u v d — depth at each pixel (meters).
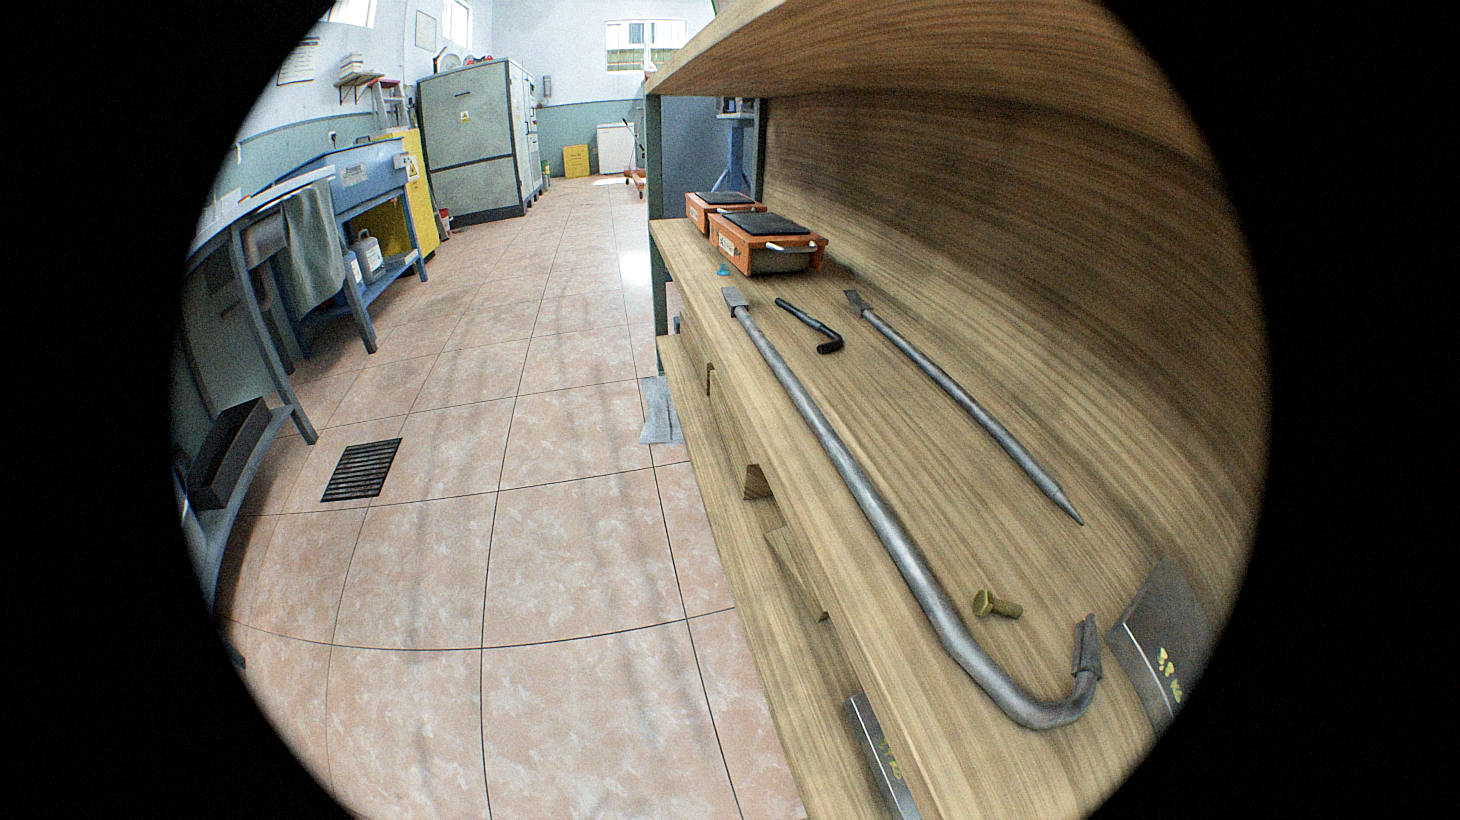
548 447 1.033
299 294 0.833
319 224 0.873
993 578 0.240
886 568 0.253
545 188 4.720
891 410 0.393
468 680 0.545
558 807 0.398
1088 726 0.135
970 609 0.223
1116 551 0.239
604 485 0.939
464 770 0.411
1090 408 0.309
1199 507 0.179
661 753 0.494
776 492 0.333
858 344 0.499
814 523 0.285
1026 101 0.276
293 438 0.975
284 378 0.823
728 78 0.542
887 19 0.170
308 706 0.370
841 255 0.734
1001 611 0.211
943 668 0.194
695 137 1.874
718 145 1.929
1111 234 0.249
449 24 2.851
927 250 0.512
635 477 0.963
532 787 0.418
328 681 0.442
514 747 0.467
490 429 1.079
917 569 0.234
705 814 0.416
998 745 0.147
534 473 0.957
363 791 0.283
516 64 2.822
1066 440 0.342
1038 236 0.335
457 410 1.141
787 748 0.409
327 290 0.960
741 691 0.583
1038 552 0.252
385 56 1.717
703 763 0.484
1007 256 0.383
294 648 0.459
